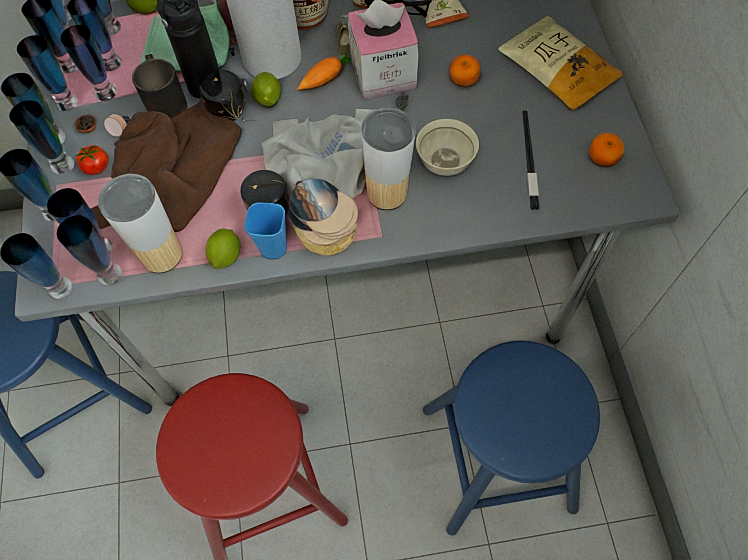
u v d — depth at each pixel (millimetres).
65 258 1265
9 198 2136
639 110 1515
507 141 1364
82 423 1877
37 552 1733
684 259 1420
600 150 1300
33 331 1511
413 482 1791
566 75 1390
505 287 2034
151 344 1975
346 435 1849
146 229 1114
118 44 1494
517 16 1513
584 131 1371
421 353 1948
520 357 1462
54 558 1726
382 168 1173
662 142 1436
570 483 1564
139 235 1120
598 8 1641
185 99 1403
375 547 1723
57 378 1935
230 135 1353
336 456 1824
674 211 1285
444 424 1857
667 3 1333
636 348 1725
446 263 2073
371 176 1214
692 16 1255
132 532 1750
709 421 1420
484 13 1519
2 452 1846
